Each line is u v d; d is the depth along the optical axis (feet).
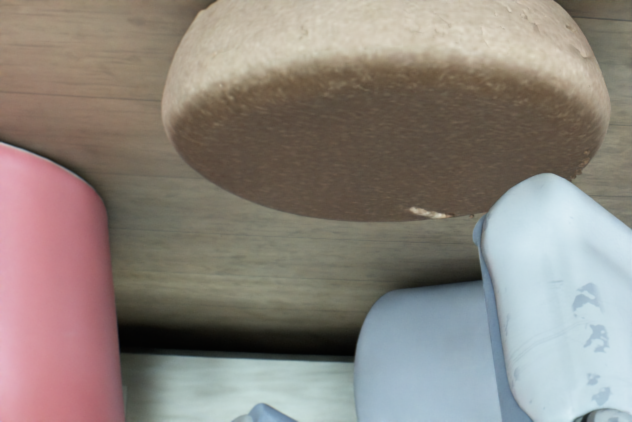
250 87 0.459
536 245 0.342
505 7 0.474
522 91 0.478
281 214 0.814
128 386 1.100
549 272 0.331
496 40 0.462
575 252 0.334
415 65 0.452
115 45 0.545
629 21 0.553
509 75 0.469
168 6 0.511
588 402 0.285
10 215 0.631
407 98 0.469
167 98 0.492
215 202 0.783
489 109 0.487
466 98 0.474
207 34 0.479
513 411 0.303
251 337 1.241
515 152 0.538
